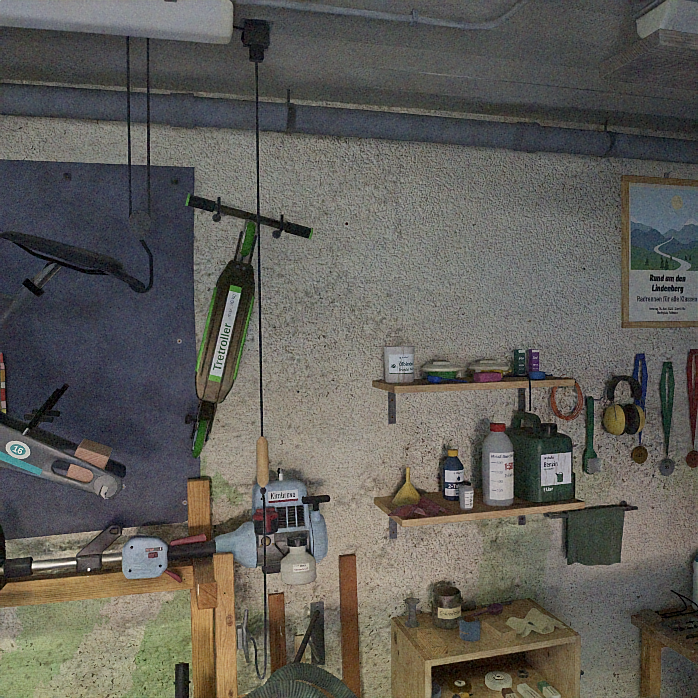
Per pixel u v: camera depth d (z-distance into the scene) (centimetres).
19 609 172.9
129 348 177.8
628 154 208.5
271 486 167.7
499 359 208.7
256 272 187.8
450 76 173.3
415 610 195.0
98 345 175.7
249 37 141.0
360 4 133.4
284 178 189.2
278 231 182.7
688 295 226.2
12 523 171.0
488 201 206.4
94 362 175.4
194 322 182.5
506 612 202.8
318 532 168.1
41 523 172.9
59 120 172.9
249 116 175.0
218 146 184.1
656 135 222.6
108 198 175.6
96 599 178.2
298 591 193.4
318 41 150.9
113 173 175.8
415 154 199.6
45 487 173.1
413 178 199.7
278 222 181.0
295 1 129.8
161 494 181.1
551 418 214.4
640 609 225.7
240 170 185.8
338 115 181.3
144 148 178.9
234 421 186.9
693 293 226.8
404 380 186.8
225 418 186.5
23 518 171.7
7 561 153.2
